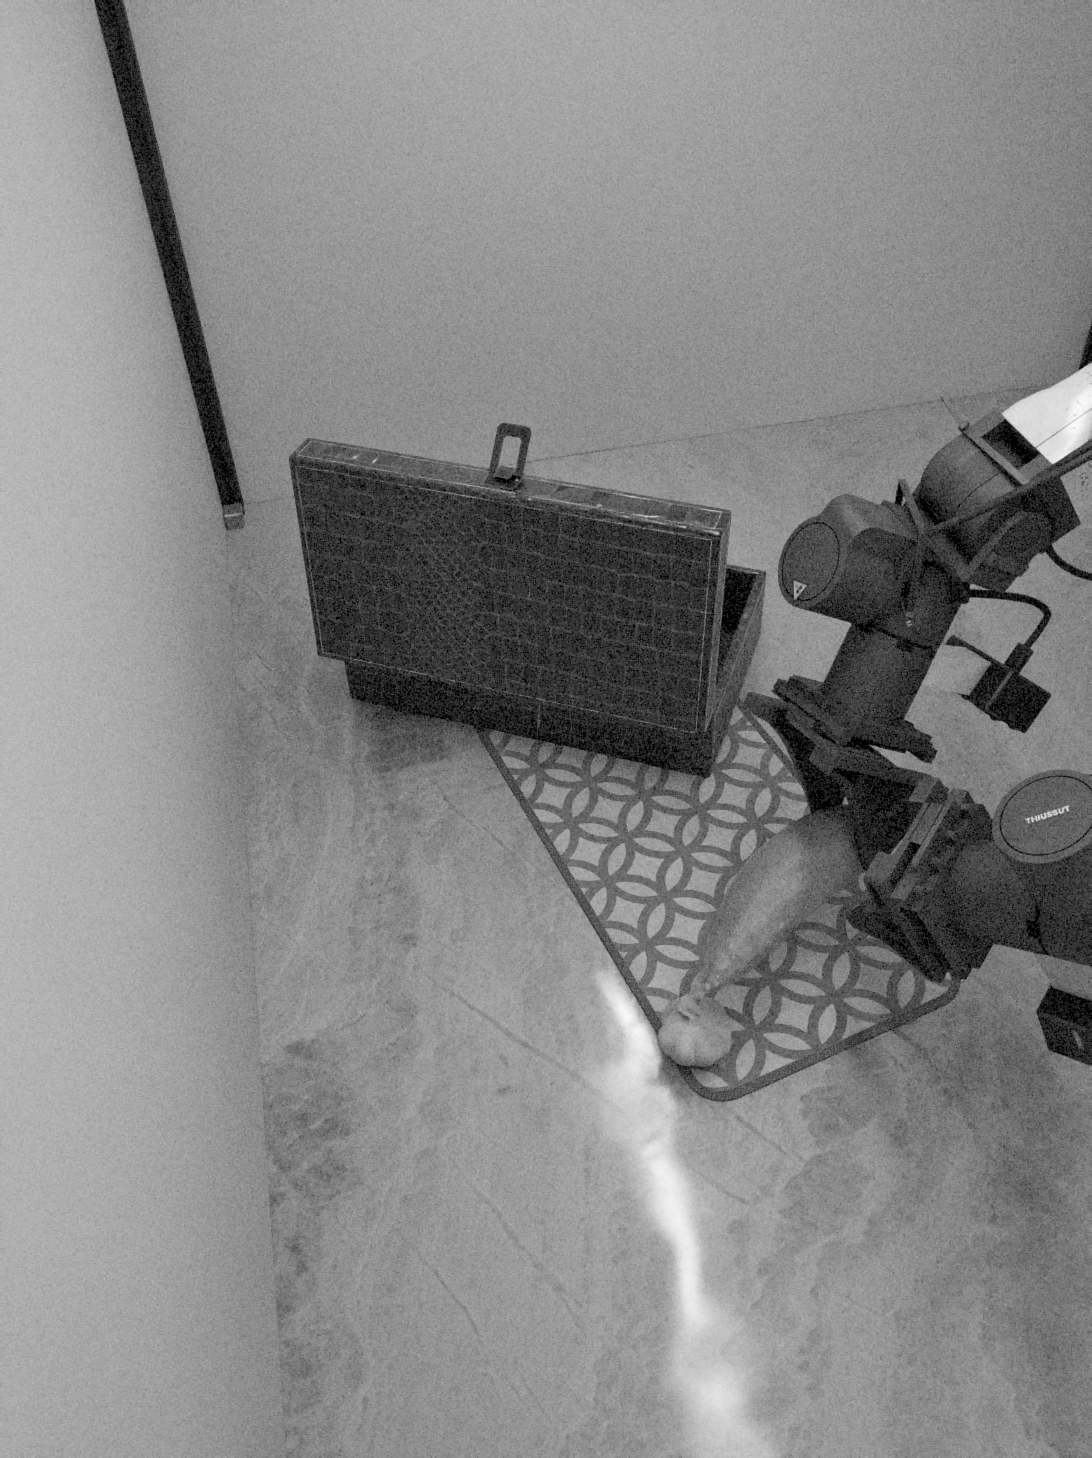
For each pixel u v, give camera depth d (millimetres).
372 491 985
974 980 972
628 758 1126
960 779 1104
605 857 1059
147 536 844
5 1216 375
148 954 629
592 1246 849
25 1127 406
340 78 1131
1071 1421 769
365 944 1014
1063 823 673
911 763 1118
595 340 1349
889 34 1195
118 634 691
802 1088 919
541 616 1006
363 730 1169
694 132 1222
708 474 1406
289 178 1180
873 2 1174
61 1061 456
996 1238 843
